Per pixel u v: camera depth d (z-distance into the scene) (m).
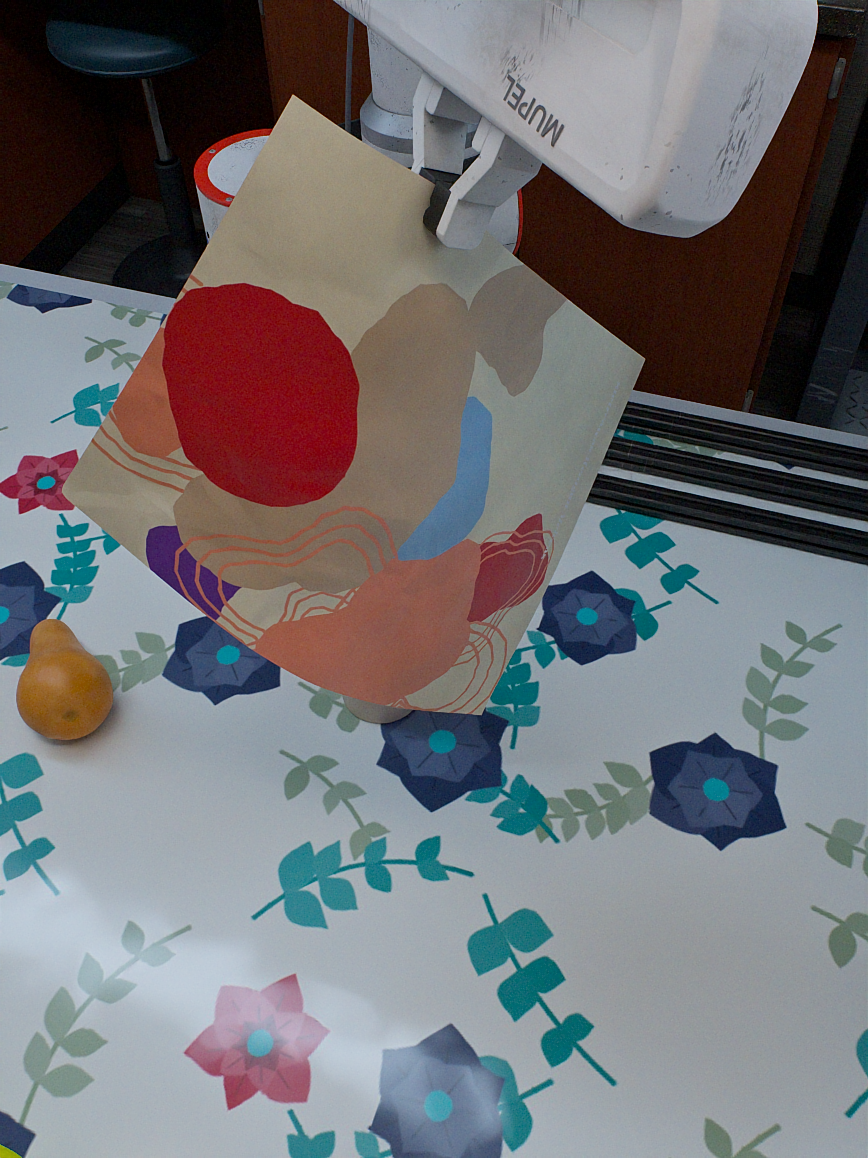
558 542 0.584
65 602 0.899
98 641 0.873
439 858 0.750
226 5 2.309
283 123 0.371
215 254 0.402
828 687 0.830
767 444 0.968
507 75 0.338
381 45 0.819
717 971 0.697
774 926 0.714
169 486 0.472
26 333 1.122
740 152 0.306
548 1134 0.640
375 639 0.517
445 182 0.384
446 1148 0.636
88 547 0.936
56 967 0.708
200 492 0.469
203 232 2.650
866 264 1.875
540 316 0.467
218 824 0.770
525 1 0.330
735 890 0.730
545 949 0.708
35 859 0.756
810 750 0.796
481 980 0.697
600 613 0.879
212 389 0.438
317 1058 0.669
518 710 0.823
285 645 0.507
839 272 1.987
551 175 1.772
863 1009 0.680
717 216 0.318
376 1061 0.667
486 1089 0.656
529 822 0.765
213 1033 0.680
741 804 0.770
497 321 0.445
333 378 0.425
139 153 2.687
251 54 2.375
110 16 2.052
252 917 0.726
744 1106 0.647
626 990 0.691
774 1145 0.633
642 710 0.821
